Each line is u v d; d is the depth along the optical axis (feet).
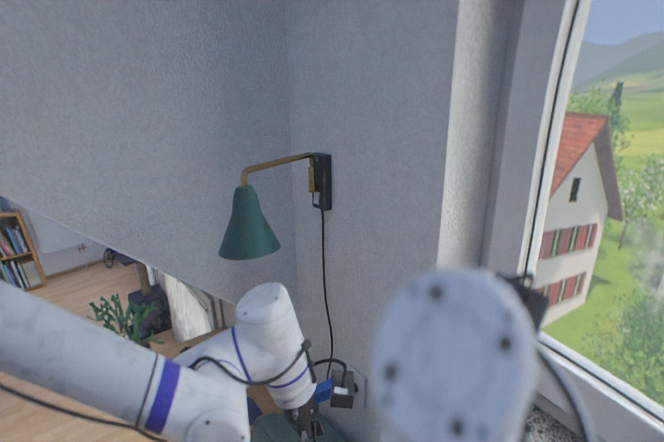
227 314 6.411
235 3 2.517
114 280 13.920
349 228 3.037
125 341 1.696
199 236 3.217
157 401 1.727
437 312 0.722
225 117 2.860
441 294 0.718
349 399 2.585
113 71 2.305
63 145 2.321
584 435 0.818
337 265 3.347
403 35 1.968
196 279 3.384
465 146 2.109
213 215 3.204
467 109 1.987
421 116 2.092
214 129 2.857
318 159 2.923
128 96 2.410
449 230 2.355
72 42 2.149
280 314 2.172
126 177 2.640
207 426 1.826
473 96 1.967
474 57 1.847
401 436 0.757
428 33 1.842
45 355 1.444
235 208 2.355
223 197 3.181
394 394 0.751
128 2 2.211
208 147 2.900
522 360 0.666
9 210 12.389
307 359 2.434
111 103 2.373
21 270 13.199
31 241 13.394
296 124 3.123
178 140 2.739
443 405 0.716
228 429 1.869
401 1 1.898
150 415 1.737
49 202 2.411
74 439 7.496
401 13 1.925
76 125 2.316
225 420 1.843
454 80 1.847
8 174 2.228
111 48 2.252
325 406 4.414
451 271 0.720
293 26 2.696
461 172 2.187
